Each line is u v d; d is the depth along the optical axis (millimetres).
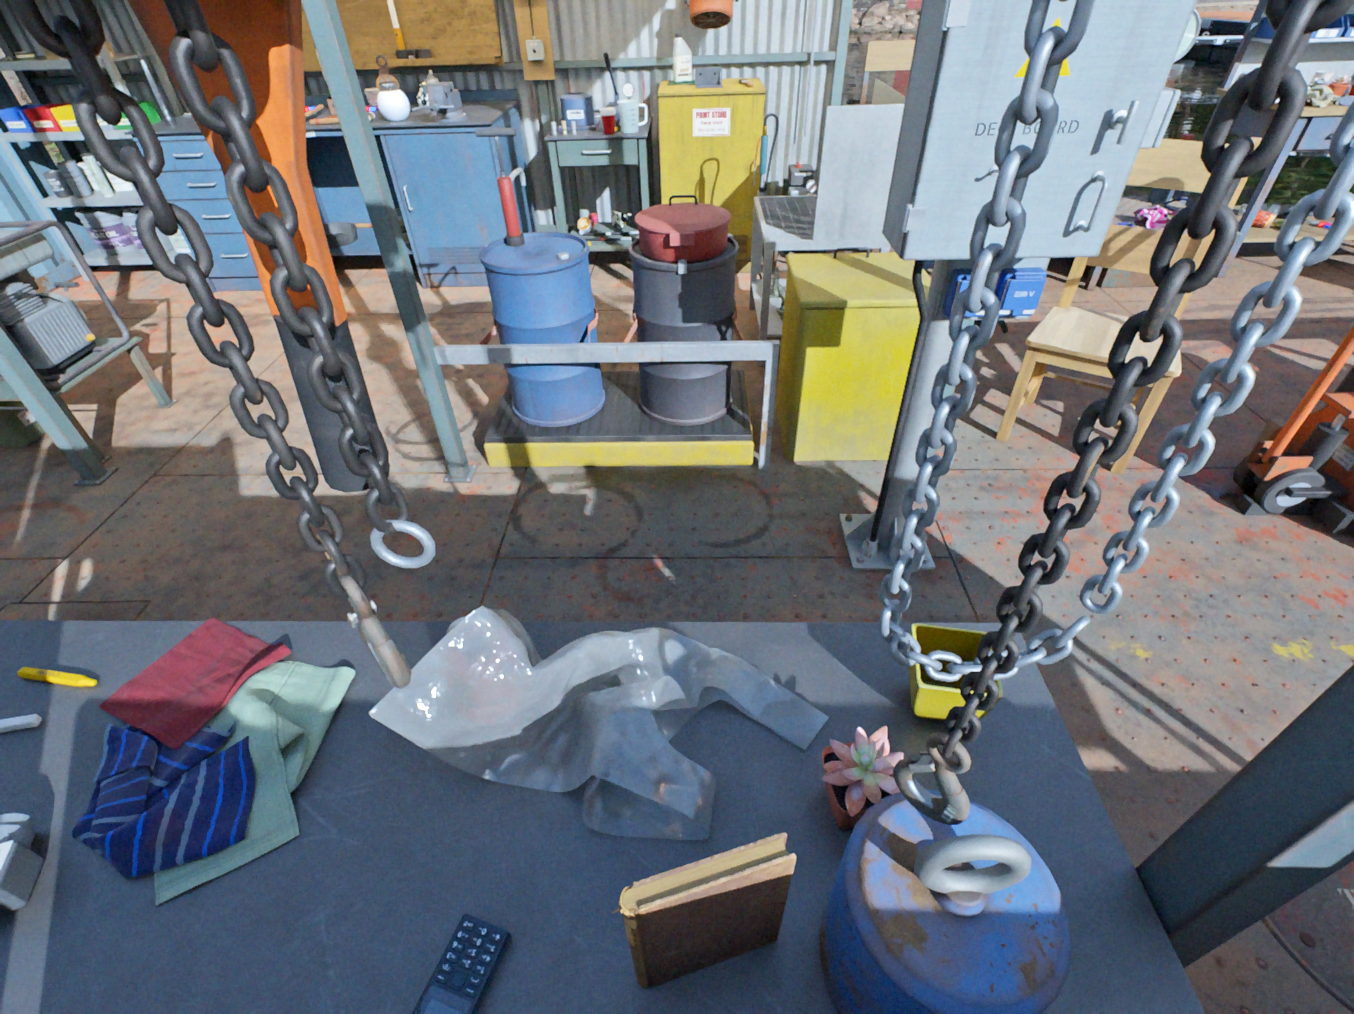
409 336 2121
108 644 880
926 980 422
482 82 3918
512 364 2390
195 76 203
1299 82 178
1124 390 238
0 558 2229
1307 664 1750
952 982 420
